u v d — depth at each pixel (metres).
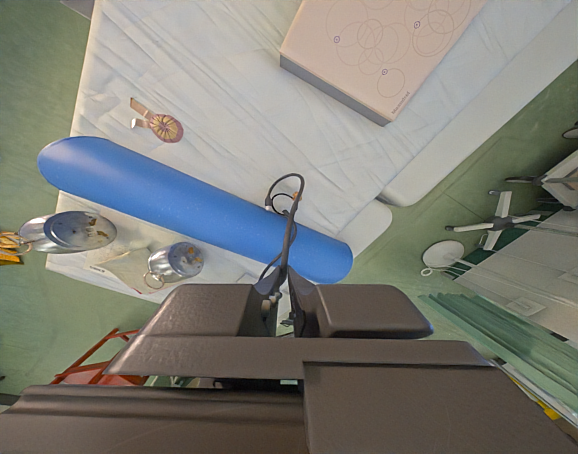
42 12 0.641
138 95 0.233
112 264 0.339
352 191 0.300
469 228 0.999
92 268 0.359
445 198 1.010
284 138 0.260
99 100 0.234
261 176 0.285
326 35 0.189
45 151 0.199
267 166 0.278
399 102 0.218
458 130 0.262
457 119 0.255
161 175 0.237
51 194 0.942
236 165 0.276
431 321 1.523
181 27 0.205
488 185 0.982
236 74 0.226
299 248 0.271
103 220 0.297
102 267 0.345
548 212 0.989
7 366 1.668
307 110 0.245
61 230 0.235
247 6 0.199
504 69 0.231
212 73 0.224
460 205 1.033
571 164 0.787
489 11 0.206
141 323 1.437
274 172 0.282
